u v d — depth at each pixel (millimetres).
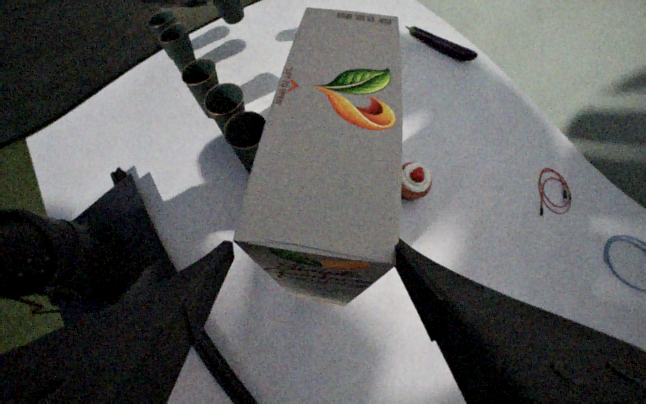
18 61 1378
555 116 819
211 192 591
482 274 541
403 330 506
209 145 628
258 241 125
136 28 1656
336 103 154
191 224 567
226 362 475
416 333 503
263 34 753
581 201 601
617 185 753
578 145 795
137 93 684
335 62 168
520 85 881
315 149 143
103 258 429
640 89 613
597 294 521
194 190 591
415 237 567
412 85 697
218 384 463
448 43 710
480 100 693
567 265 544
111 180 596
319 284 213
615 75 630
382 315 516
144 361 50
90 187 589
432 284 85
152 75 705
